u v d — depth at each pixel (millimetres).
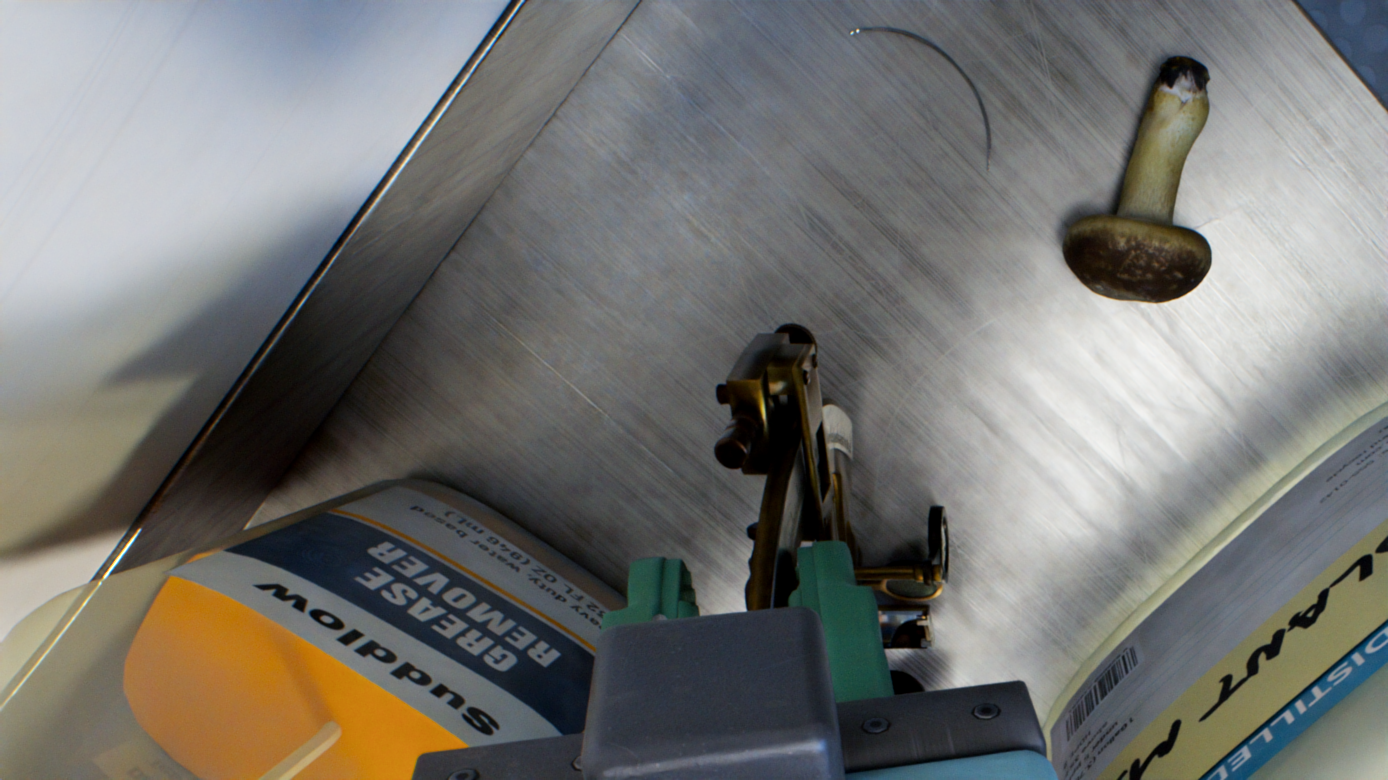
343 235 290
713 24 332
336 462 365
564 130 339
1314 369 373
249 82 222
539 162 341
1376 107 349
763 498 277
